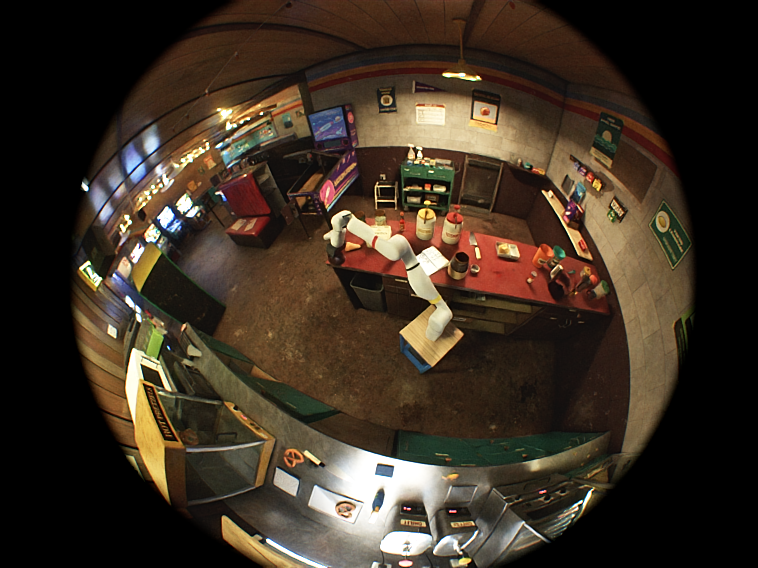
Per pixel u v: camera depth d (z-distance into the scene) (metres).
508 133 1.671
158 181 2.058
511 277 1.044
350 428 0.990
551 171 1.666
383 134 2.342
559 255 0.977
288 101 3.586
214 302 1.961
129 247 1.635
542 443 0.585
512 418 1.110
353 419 1.256
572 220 1.235
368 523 0.288
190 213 4.099
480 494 0.335
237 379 0.813
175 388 0.403
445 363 1.594
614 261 0.683
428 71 1.314
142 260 0.878
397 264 1.203
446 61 1.107
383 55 1.204
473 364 1.539
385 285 1.342
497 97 1.298
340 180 2.445
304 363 1.712
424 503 0.367
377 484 0.470
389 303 1.589
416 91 1.626
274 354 1.779
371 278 1.982
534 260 1.061
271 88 1.724
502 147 1.893
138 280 0.755
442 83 1.420
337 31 0.519
